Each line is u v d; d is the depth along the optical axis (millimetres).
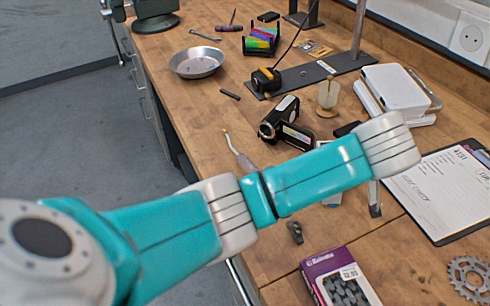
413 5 757
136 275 195
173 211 261
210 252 281
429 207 534
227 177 341
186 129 729
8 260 127
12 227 142
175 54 915
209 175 625
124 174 1937
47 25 2533
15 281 125
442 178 576
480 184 560
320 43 985
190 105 795
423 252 482
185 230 264
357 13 812
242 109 769
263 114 750
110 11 1077
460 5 658
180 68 901
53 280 135
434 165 599
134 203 1774
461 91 749
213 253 285
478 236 493
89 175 1950
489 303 417
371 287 429
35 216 158
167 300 1381
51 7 2475
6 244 132
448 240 489
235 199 337
